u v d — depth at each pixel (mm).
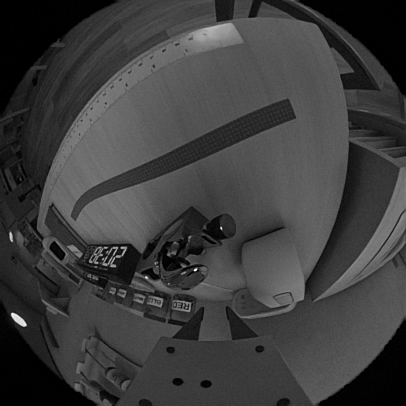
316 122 65
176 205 126
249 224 133
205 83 62
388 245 70
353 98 392
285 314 239
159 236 144
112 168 106
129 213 141
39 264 567
